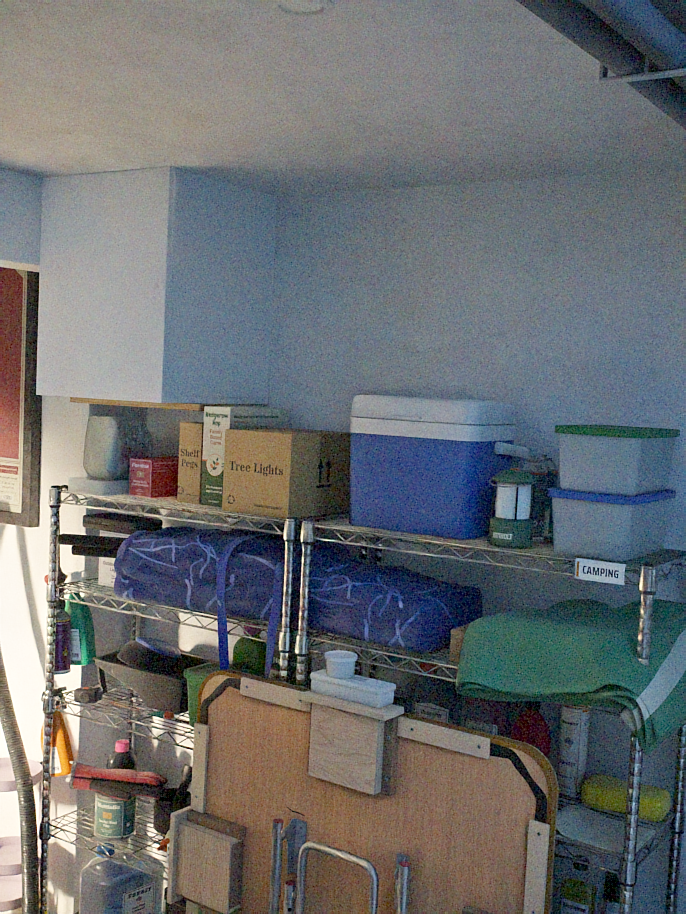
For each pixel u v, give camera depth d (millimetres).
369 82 1847
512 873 2206
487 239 2682
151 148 2469
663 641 2208
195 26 1597
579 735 2455
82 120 2227
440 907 2306
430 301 2774
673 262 2436
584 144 2226
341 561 2690
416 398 2438
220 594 2672
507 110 1987
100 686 3081
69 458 3167
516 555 2427
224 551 2684
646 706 2046
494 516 2328
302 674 2551
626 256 2494
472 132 2169
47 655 3020
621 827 2290
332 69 1781
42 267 2919
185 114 2134
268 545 2696
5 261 2848
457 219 2724
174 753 3306
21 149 2550
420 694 2666
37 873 3031
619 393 2514
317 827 2487
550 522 2482
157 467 2911
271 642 2601
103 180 2785
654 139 2154
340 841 2451
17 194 2848
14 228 2849
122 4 1517
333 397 2946
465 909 2246
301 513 2643
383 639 2444
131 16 1566
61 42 1706
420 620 2395
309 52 1696
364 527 2535
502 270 2663
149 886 3052
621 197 2495
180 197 2702
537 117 2027
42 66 1845
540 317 2613
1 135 2407
